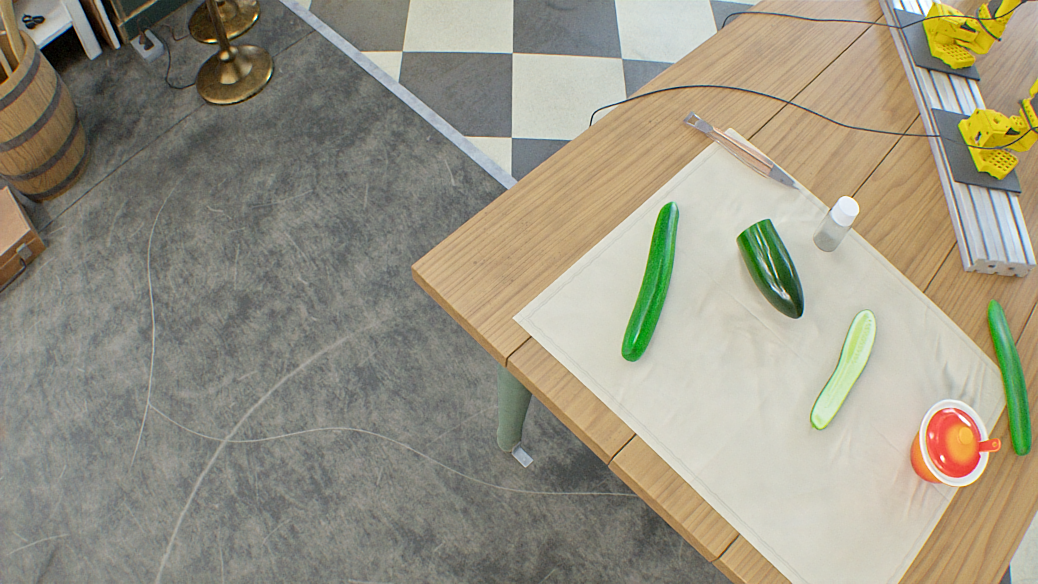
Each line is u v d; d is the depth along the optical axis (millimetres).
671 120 1023
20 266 1716
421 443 1591
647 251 929
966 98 1038
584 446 1601
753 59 1087
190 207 1826
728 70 1073
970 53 1148
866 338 866
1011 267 929
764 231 883
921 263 942
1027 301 924
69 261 1748
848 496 800
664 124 1019
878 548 772
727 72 1071
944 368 873
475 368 1669
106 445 1547
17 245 1663
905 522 785
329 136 1931
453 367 1668
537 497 1550
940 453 745
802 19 1140
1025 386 866
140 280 1732
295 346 1675
